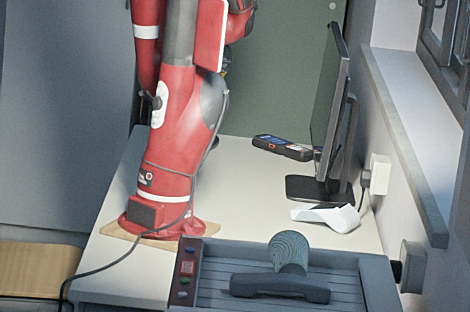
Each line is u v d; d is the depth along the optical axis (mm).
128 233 2996
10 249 3706
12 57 4845
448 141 3001
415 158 2819
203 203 3332
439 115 3254
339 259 2469
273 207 3367
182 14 2904
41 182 4968
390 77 3650
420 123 3145
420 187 2603
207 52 2902
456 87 3364
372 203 3553
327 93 3377
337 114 3212
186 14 2905
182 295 2177
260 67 4900
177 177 2976
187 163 2974
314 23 4852
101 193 4974
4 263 3596
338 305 2293
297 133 4963
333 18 4846
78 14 4797
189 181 2999
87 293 2675
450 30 3593
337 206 3240
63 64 4847
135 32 3115
